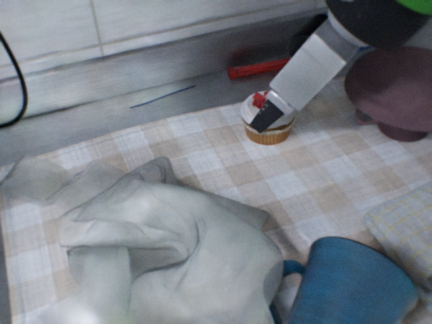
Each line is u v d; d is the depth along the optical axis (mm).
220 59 756
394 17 448
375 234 527
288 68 520
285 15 764
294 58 510
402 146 632
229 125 674
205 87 740
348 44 501
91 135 670
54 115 704
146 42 725
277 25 754
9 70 678
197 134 662
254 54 772
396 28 459
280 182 595
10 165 632
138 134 666
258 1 749
